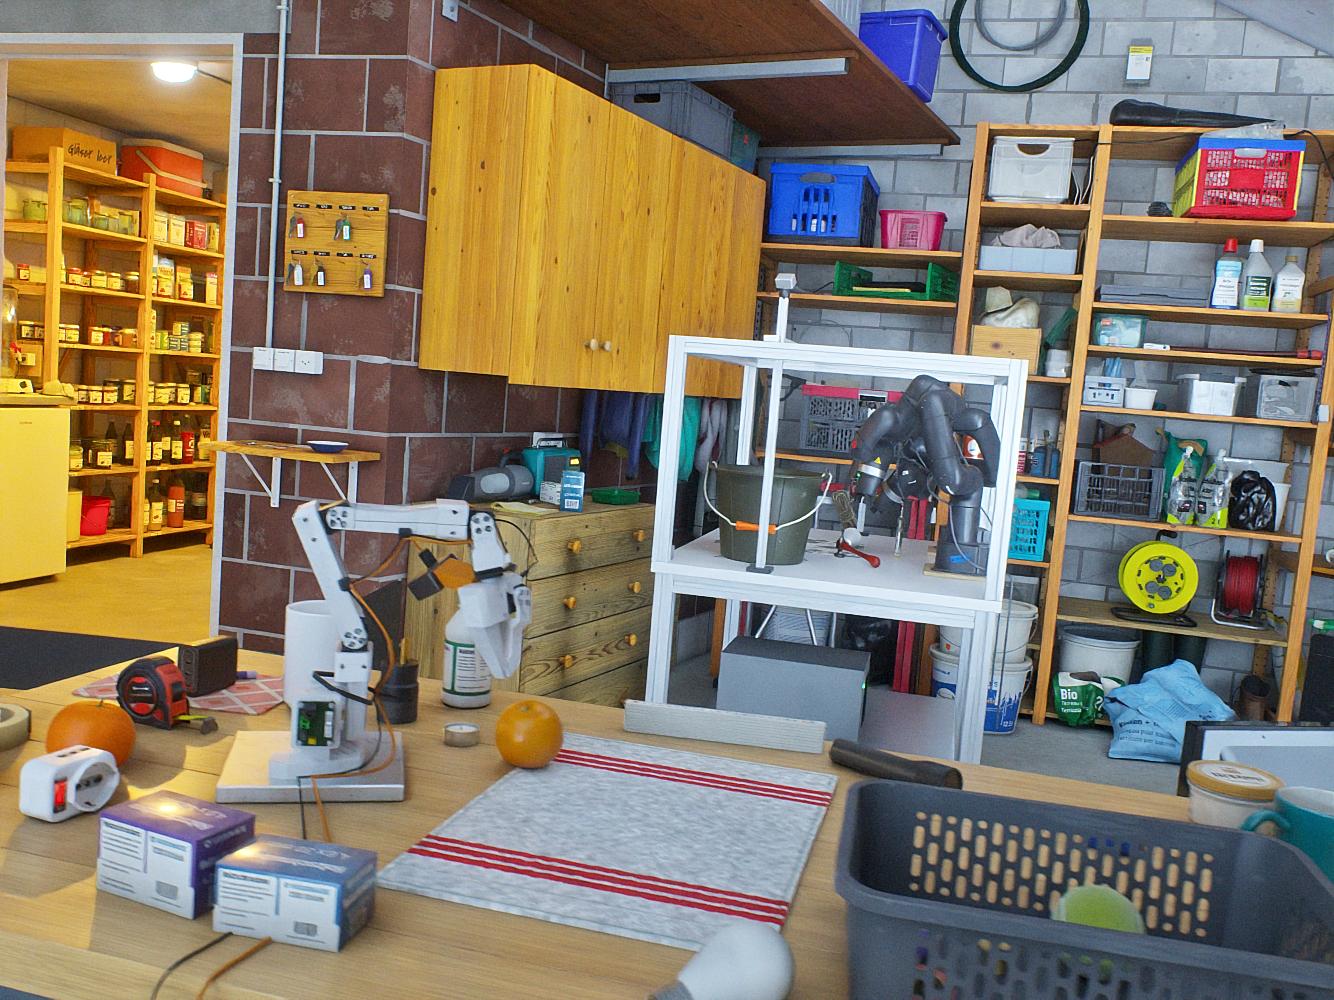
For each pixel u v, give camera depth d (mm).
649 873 974
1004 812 940
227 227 3280
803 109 4396
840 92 4109
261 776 1091
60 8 3372
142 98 5653
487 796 1120
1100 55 4794
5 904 843
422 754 1239
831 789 1220
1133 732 4178
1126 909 837
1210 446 4793
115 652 2582
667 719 1373
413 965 803
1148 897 919
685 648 5103
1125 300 4361
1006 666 4286
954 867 947
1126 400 4387
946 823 949
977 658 2759
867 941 755
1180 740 4156
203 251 6775
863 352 2757
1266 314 4223
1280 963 690
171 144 6526
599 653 3531
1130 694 4305
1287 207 4103
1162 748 4147
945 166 4986
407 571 3343
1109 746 4312
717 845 1046
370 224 3140
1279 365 4403
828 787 1225
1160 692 4255
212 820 872
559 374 3333
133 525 6491
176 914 847
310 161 3196
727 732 1364
